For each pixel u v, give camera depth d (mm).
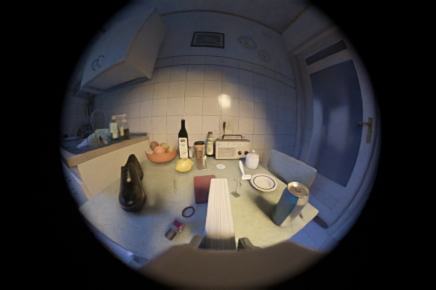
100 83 229
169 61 507
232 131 684
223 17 468
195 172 389
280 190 238
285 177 409
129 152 352
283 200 121
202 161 514
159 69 504
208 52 555
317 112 563
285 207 109
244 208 189
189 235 102
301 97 690
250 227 125
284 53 660
